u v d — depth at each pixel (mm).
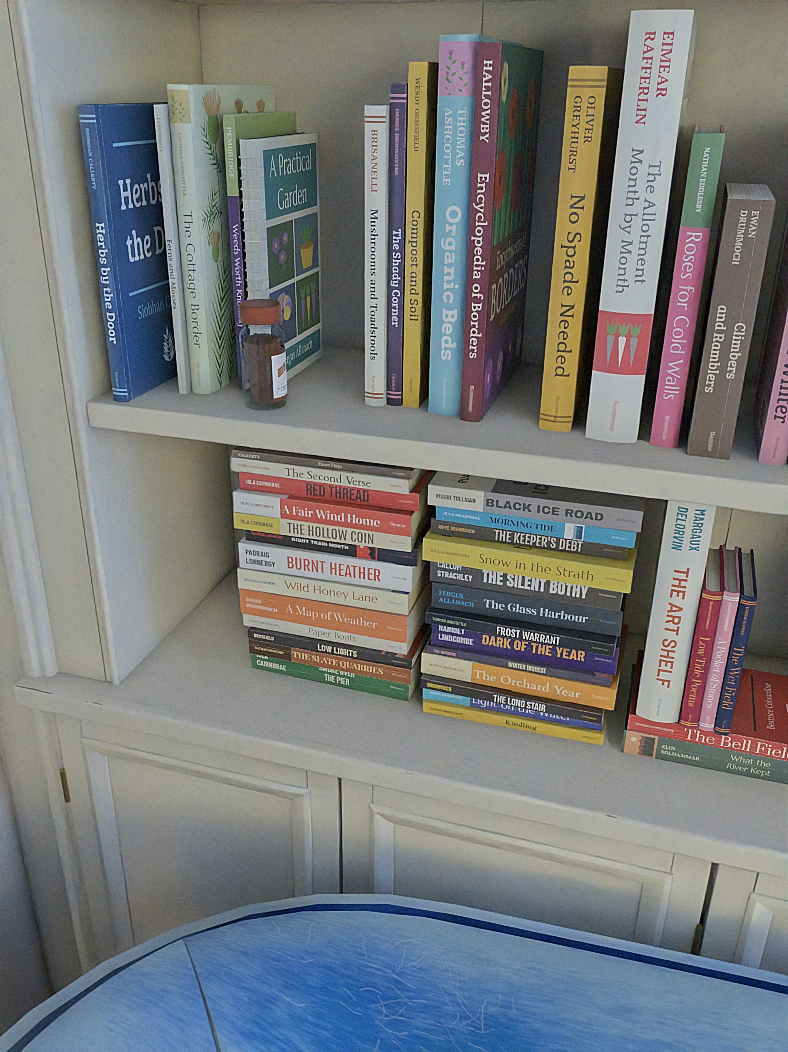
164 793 1112
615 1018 815
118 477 1016
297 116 1052
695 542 858
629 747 972
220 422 899
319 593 1015
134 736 1076
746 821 888
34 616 1057
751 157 932
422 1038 839
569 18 931
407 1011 850
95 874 1205
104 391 968
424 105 811
